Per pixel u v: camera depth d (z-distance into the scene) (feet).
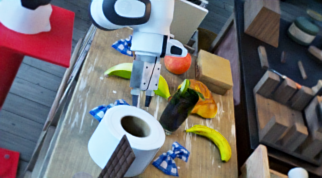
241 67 6.948
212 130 5.385
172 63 5.940
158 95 5.595
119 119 4.487
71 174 4.294
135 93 4.477
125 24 4.370
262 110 6.192
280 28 8.396
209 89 6.107
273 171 5.471
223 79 6.075
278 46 7.849
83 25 11.885
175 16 8.168
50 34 6.059
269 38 7.716
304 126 5.761
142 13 4.360
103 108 5.021
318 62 7.976
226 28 8.600
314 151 5.781
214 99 6.029
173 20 8.214
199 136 5.389
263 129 5.791
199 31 10.397
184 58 5.943
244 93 6.457
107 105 5.065
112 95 5.301
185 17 8.162
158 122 4.688
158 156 4.899
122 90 5.432
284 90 6.383
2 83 6.323
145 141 4.416
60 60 5.770
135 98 4.502
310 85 7.317
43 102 9.423
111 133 4.330
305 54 8.039
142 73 4.463
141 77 4.466
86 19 12.126
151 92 4.640
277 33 7.661
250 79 6.734
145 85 4.507
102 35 6.061
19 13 5.754
